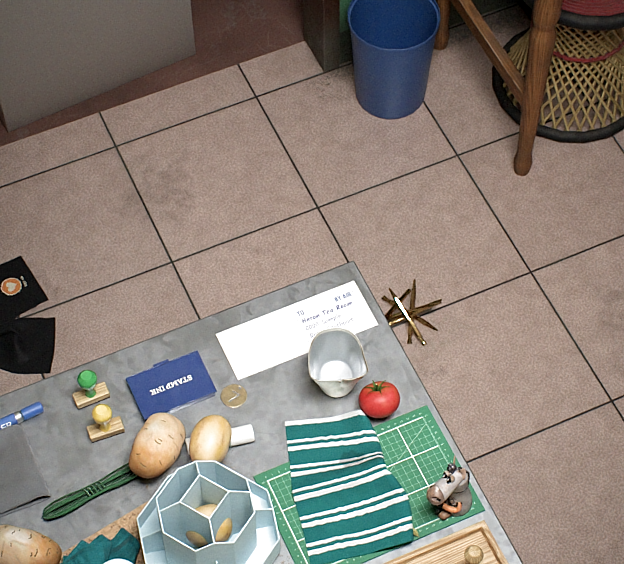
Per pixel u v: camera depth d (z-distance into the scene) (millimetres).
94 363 2383
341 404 2342
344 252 3479
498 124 3668
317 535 2224
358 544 2216
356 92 3689
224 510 2124
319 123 3673
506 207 3541
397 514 2221
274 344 2396
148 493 2267
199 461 2148
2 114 3630
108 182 3587
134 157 3625
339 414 2333
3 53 3468
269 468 2287
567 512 3141
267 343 2397
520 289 3424
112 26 3576
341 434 2310
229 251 3483
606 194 3558
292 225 3519
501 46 3479
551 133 3621
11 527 2191
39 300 3416
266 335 2405
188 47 3758
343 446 2298
